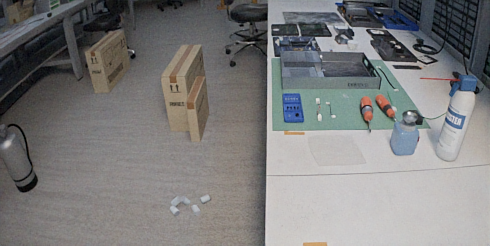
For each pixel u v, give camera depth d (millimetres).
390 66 1227
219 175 1948
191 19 5075
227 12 3268
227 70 3250
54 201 1711
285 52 1228
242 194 1810
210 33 4346
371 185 678
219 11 5448
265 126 2384
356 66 1213
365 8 1972
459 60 1412
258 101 2698
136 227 1590
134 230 1572
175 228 1597
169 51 3814
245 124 2413
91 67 2795
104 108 2684
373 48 1400
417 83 1099
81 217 1621
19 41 2141
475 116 901
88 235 1516
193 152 2142
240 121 2449
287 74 1060
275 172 728
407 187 664
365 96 951
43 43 3776
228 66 3335
